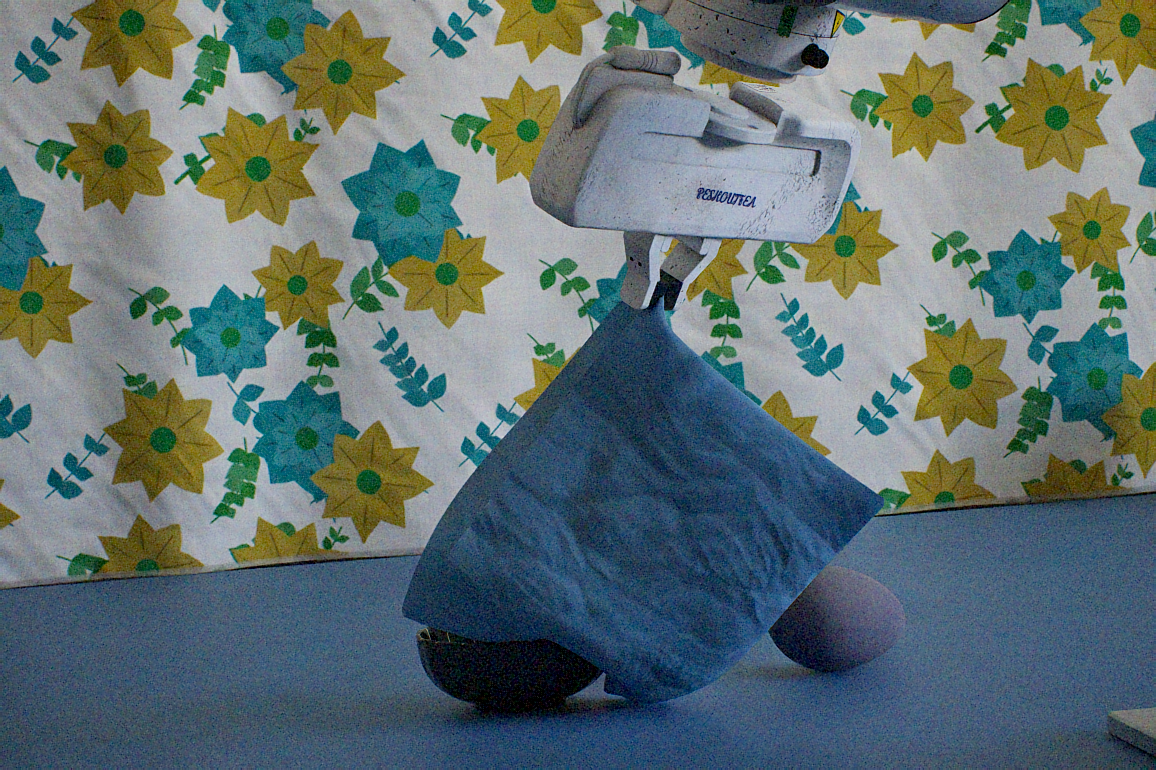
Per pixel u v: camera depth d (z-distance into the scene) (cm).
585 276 237.8
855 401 241.1
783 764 141.8
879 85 240.2
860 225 240.4
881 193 240.7
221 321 233.2
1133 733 140.0
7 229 230.3
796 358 239.7
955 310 243.1
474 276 235.6
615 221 148.9
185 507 232.5
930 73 241.5
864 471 241.5
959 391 243.6
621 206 148.7
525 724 157.0
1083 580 196.8
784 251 239.0
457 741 153.4
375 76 233.7
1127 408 244.8
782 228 157.8
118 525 233.1
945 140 242.0
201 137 232.0
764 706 157.7
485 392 236.2
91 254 231.7
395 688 171.4
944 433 243.5
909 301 241.9
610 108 145.6
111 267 231.6
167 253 231.3
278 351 235.1
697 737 150.1
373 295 234.7
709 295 238.9
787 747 145.9
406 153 234.2
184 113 231.3
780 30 147.3
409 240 234.6
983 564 207.9
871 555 216.7
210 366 232.8
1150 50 244.3
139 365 231.9
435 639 165.1
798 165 156.8
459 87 234.6
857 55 239.6
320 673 178.7
